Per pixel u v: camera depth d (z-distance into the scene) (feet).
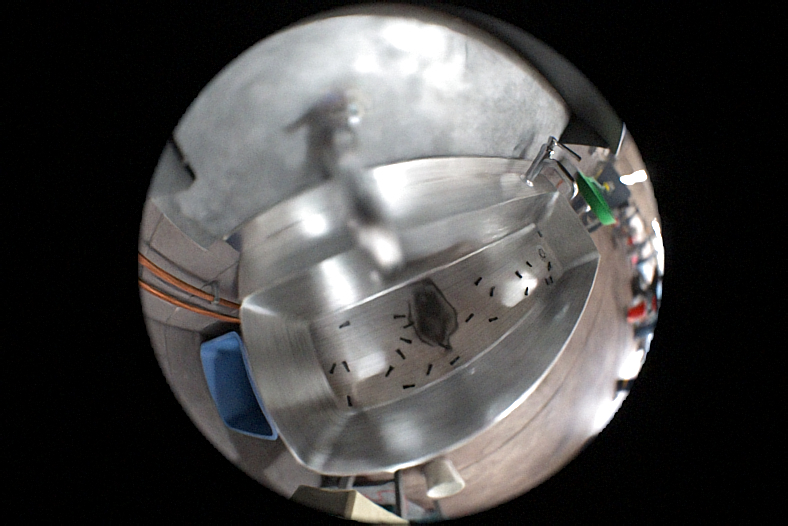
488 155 0.840
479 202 0.825
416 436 0.430
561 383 2.131
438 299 1.186
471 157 0.784
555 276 1.320
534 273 1.322
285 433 0.279
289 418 0.375
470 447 1.684
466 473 1.140
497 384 0.573
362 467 0.246
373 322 1.093
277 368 0.542
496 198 0.862
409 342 1.012
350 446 0.401
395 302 1.165
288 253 0.630
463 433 0.353
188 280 0.408
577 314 0.558
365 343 1.023
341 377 0.896
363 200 0.264
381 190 0.790
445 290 1.220
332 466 0.230
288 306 0.769
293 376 0.617
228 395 0.735
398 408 0.733
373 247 0.263
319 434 0.440
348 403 0.787
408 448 0.355
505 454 1.294
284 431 0.284
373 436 0.484
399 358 0.990
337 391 0.842
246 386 1.227
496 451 1.448
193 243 0.335
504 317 1.129
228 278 0.721
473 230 0.989
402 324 1.096
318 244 0.656
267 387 0.400
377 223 0.256
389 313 1.128
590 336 2.649
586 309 3.166
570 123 0.471
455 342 1.046
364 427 0.579
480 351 1.012
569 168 1.075
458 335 1.069
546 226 1.482
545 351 0.547
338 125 0.299
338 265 0.681
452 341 1.050
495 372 0.689
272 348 0.591
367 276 0.887
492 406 0.436
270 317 0.688
